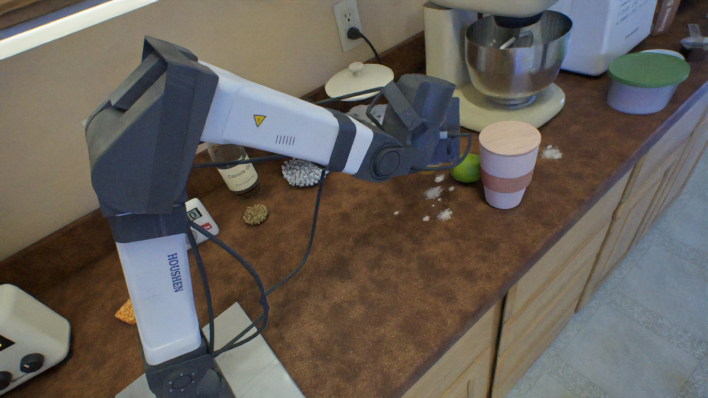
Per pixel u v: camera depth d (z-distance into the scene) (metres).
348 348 0.528
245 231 0.750
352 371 0.504
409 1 0.988
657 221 1.448
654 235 1.555
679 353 1.228
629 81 0.719
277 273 0.654
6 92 0.585
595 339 1.312
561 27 0.750
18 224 0.677
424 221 0.670
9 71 0.576
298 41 0.847
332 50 0.913
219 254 0.718
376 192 0.753
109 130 0.272
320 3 0.838
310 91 0.928
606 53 0.827
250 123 0.320
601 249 1.024
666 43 0.929
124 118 0.263
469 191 0.701
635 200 0.957
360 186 0.776
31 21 0.371
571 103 0.832
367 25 0.942
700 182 1.699
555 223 0.609
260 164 0.914
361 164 0.409
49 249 0.709
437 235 0.641
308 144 0.367
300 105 0.349
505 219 0.636
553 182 0.674
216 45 0.744
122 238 0.300
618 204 0.925
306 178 0.789
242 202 0.820
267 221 0.758
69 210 0.718
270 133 0.337
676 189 1.364
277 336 0.565
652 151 0.813
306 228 0.720
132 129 0.253
